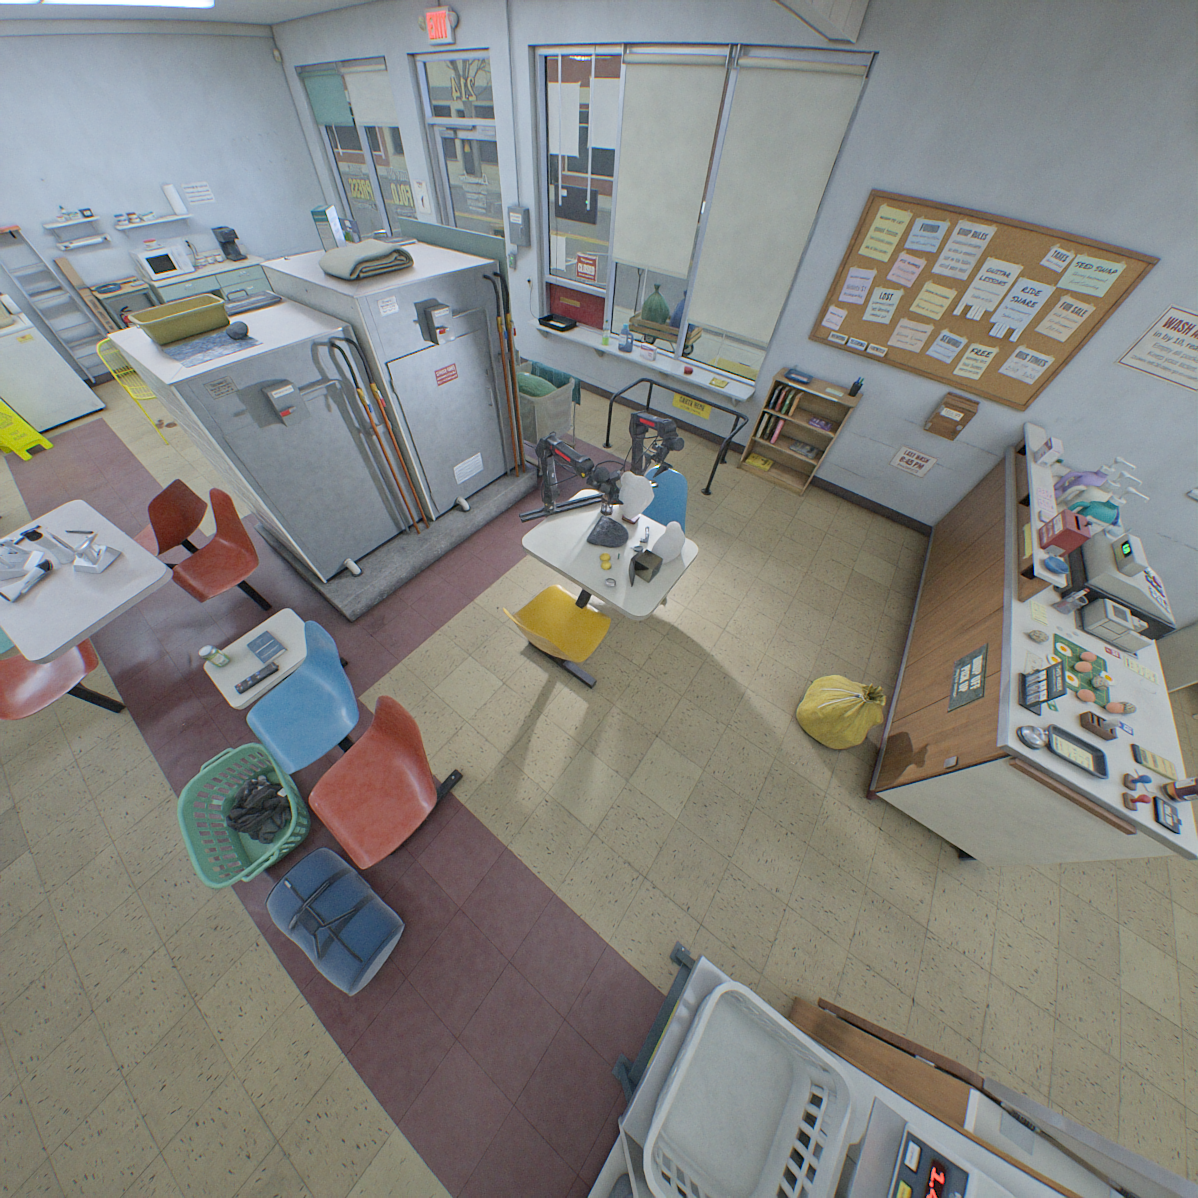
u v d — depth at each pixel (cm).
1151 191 160.9
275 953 150.5
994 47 162.5
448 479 270.7
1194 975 153.2
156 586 173.4
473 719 215.6
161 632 236.5
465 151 360.4
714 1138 103.7
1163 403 201.7
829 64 199.7
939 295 234.8
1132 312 189.4
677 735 216.1
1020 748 127.2
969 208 204.2
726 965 157.0
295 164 465.4
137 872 162.4
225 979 144.1
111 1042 128.9
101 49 303.7
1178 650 250.2
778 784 202.6
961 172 197.2
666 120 262.4
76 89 306.3
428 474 254.3
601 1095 132.3
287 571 271.7
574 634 202.0
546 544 199.0
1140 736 131.3
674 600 273.8
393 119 380.9
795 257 271.8
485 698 223.3
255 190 450.1
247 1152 116.5
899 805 186.3
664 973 154.7
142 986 139.8
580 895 169.8
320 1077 130.1
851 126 215.0
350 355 186.8
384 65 343.8
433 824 183.5
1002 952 160.7
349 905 147.4
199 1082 125.7
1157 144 151.0
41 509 298.5
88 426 375.3
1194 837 110.3
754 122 237.3
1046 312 210.1
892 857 183.5
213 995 140.8
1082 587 163.7
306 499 206.0
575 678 233.9
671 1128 104.8
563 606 210.8
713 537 315.2
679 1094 109.3
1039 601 169.8
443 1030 140.7
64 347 388.4
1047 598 171.3
